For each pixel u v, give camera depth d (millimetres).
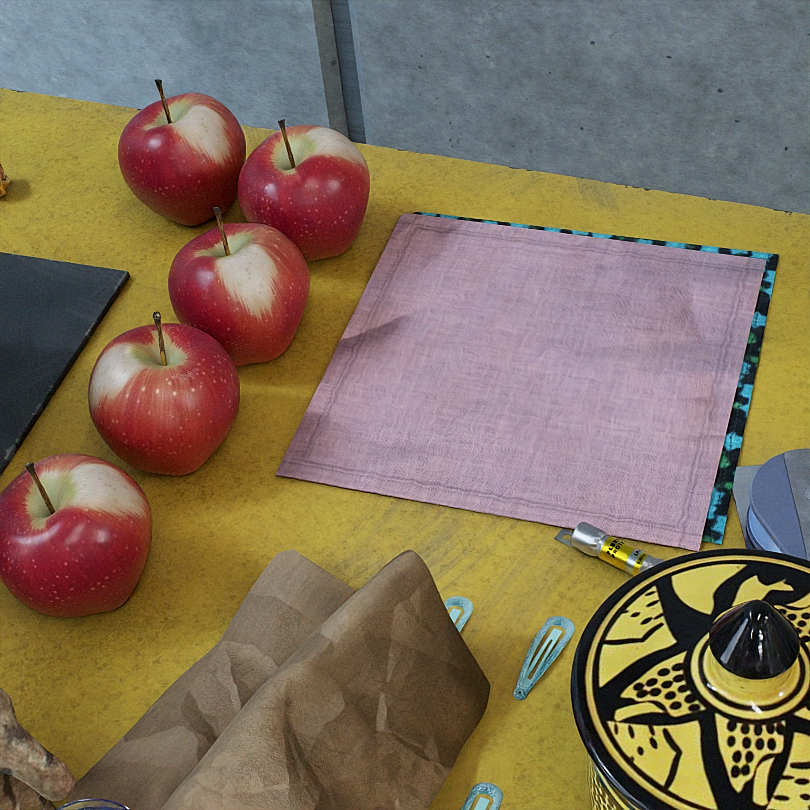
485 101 1397
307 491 794
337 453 807
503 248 910
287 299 821
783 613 546
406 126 1450
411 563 672
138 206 972
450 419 817
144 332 786
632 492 772
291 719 632
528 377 834
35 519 712
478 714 683
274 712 629
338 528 775
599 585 737
